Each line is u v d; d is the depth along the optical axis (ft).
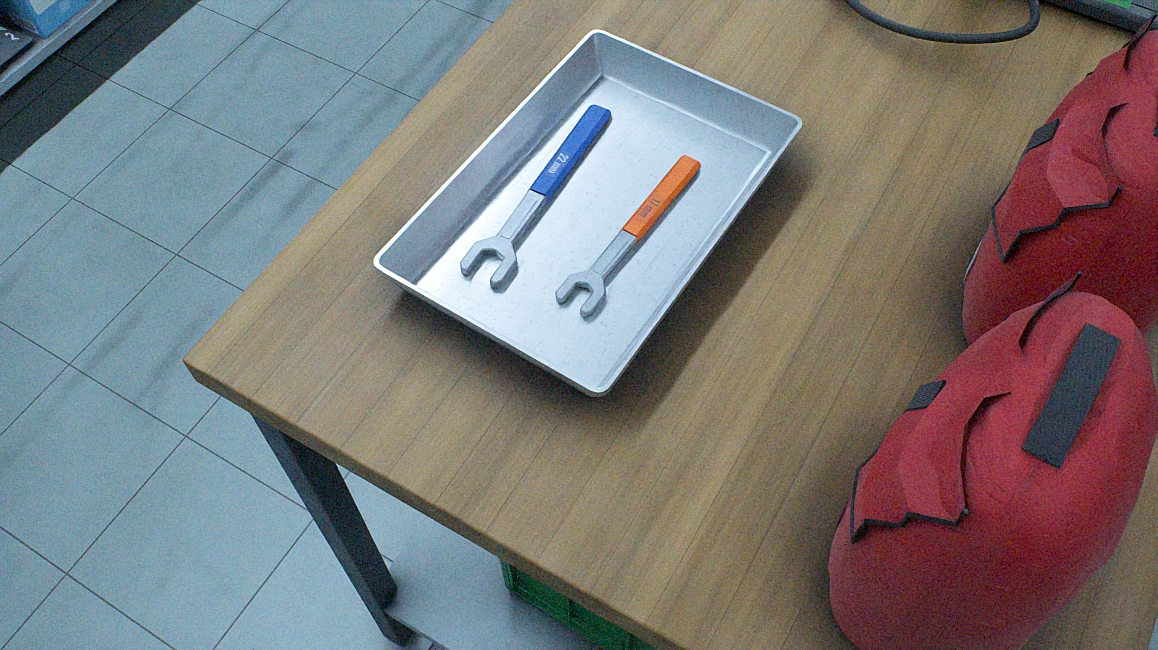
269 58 7.777
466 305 3.009
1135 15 3.585
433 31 7.918
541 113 3.344
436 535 4.983
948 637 2.088
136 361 6.311
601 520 2.653
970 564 1.895
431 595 4.820
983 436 1.903
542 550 2.611
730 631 2.492
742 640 2.480
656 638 2.526
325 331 2.981
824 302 3.018
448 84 3.529
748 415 2.816
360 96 7.541
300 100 7.527
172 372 6.265
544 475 2.725
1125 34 3.641
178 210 6.968
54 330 6.443
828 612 2.515
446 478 2.723
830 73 3.540
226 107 7.498
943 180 3.271
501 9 8.048
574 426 2.803
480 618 4.758
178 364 6.296
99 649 5.340
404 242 3.004
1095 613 2.502
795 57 3.585
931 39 3.487
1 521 5.738
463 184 3.139
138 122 7.428
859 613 2.312
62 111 7.502
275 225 6.885
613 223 3.171
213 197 7.027
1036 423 1.855
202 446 5.987
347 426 2.810
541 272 3.072
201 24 8.001
